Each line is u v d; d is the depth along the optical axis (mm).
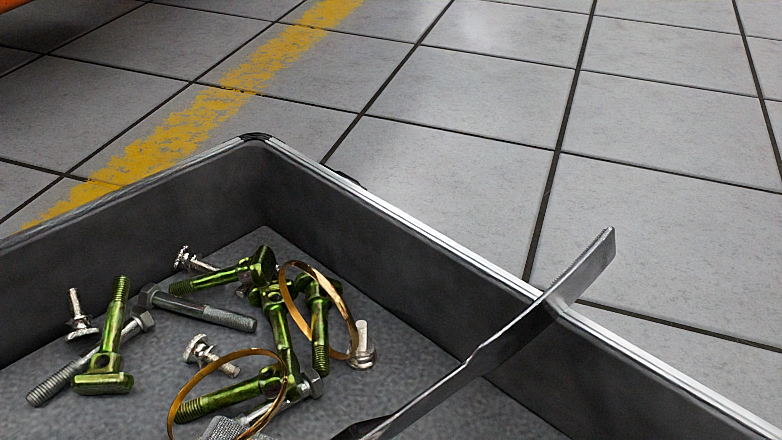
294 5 880
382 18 847
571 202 521
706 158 581
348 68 719
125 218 379
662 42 804
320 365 351
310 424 335
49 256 353
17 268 342
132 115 620
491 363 292
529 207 514
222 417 320
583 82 704
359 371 364
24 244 339
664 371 280
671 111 654
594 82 705
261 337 383
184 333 384
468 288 339
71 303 370
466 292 342
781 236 492
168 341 378
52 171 541
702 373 383
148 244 401
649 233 491
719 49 790
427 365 369
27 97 644
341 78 698
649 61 755
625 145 597
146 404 343
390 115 633
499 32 818
